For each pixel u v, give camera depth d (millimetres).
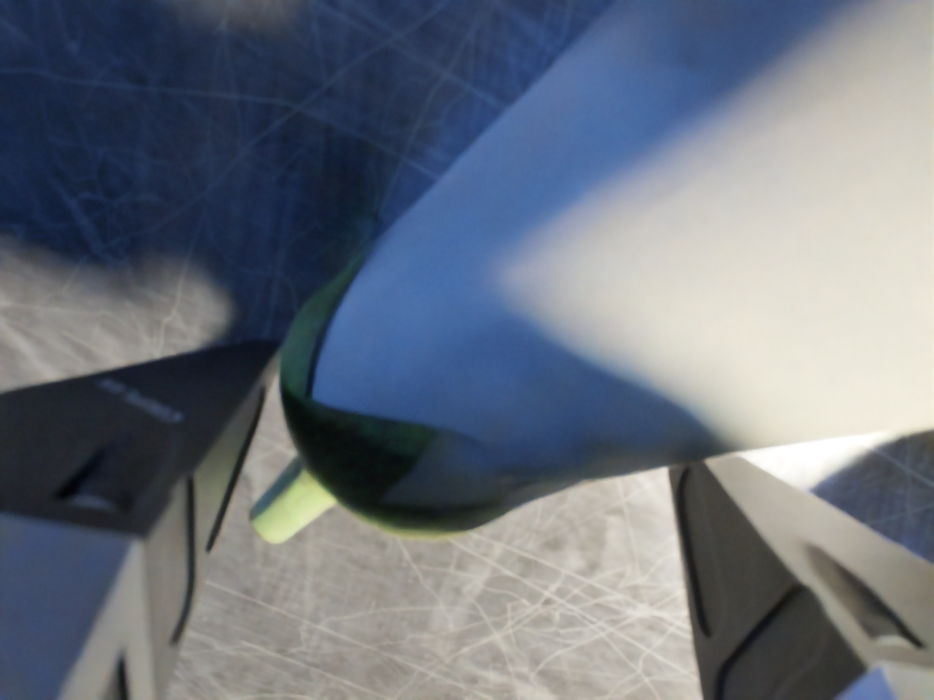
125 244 141
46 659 55
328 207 135
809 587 88
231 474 108
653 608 187
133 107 127
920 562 102
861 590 92
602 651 197
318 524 178
